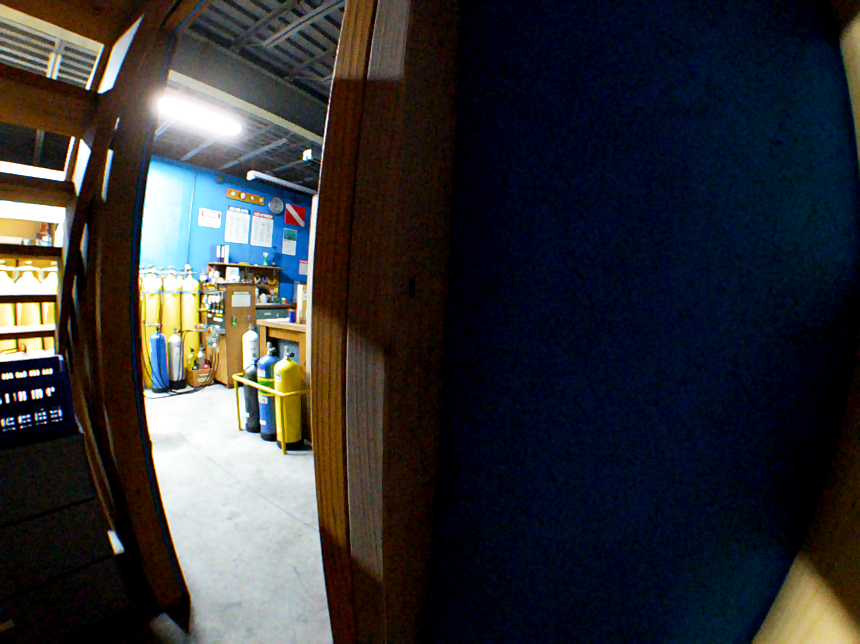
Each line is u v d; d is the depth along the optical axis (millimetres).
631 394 230
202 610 842
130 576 874
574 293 248
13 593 427
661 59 195
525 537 273
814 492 157
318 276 249
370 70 219
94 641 581
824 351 157
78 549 597
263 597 974
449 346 300
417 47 212
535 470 267
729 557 187
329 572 272
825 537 134
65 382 632
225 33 1919
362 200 226
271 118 2663
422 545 296
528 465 270
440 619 322
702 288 201
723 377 196
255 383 2286
